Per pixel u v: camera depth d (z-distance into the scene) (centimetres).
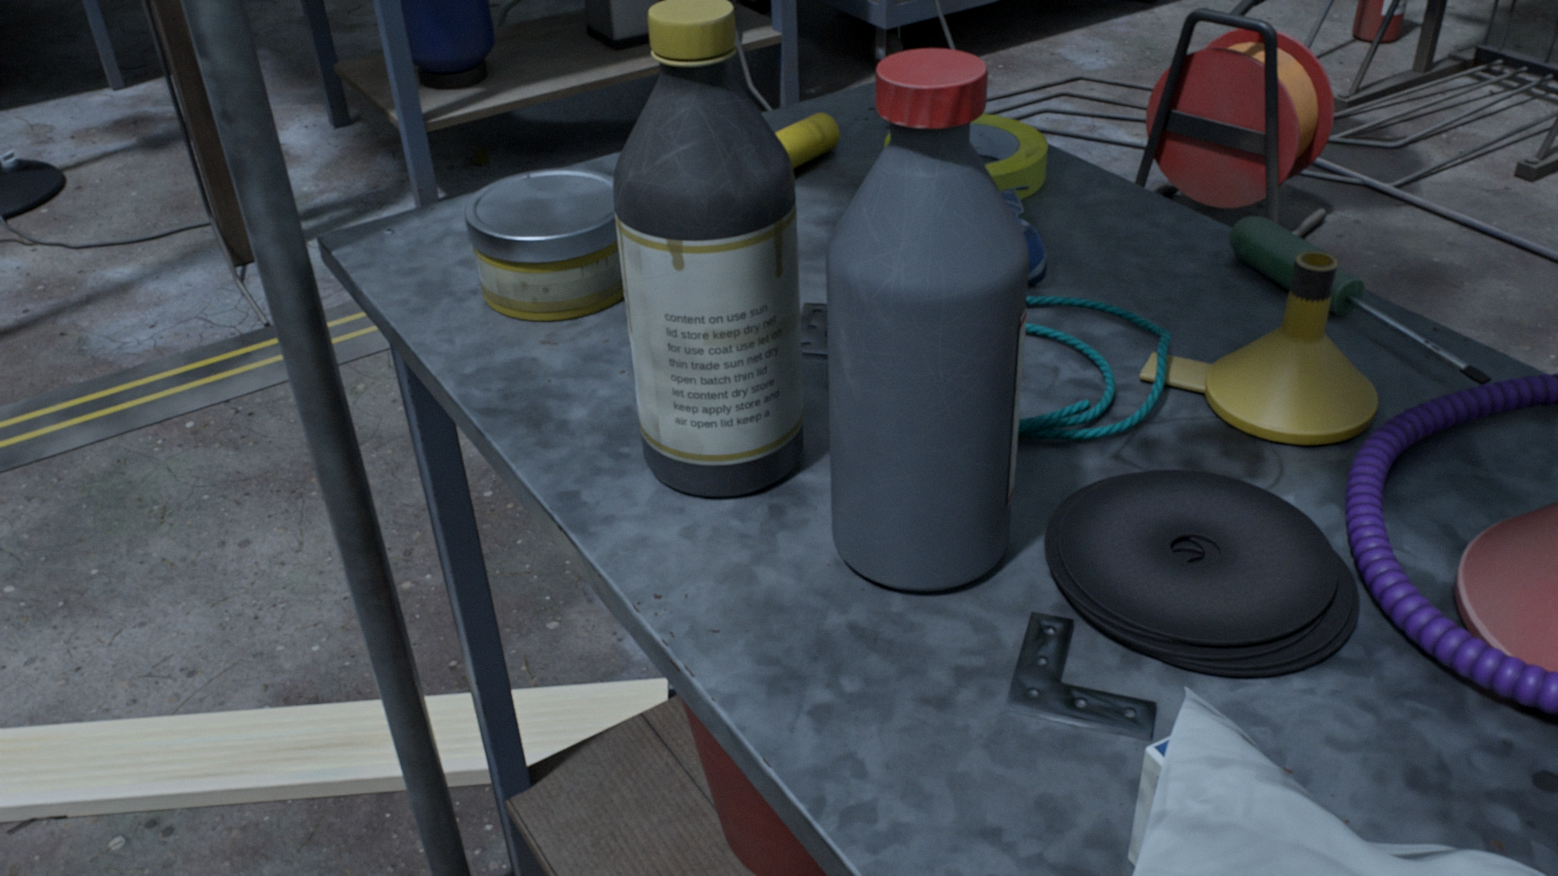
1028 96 314.0
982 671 60.0
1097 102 309.5
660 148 61.5
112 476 204.2
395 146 304.1
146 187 290.9
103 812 150.9
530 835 126.3
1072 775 55.0
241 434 212.1
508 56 295.6
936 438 58.7
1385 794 53.7
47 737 157.6
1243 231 88.0
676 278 63.4
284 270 94.0
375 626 112.6
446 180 288.0
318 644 172.5
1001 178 96.7
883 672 60.2
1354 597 62.3
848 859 52.1
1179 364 78.7
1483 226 249.6
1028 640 60.9
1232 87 237.7
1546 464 70.7
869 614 63.3
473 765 151.4
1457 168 273.9
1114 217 95.8
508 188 89.5
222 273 256.9
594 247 84.8
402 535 190.0
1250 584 61.8
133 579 184.4
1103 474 71.4
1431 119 294.5
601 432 76.4
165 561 187.2
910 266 54.8
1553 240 247.6
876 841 52.7
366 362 228.4
